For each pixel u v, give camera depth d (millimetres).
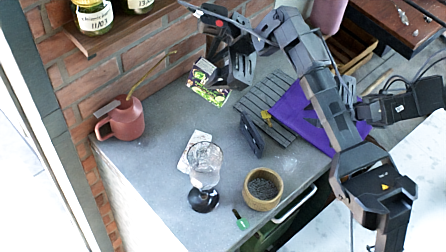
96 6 806
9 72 949
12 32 787
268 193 1053
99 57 978
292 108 1193
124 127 1066
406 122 2329
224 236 1001
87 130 1112
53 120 1002
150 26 1025
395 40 1614
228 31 805
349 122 751
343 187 717
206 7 794
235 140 1134
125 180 1064
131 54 1039
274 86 1230
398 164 1219
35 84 899
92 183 1283
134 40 1019
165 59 1144
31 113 1031
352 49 2566
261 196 1038
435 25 1633
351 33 2628
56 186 1413
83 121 1082
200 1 1088
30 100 939
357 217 699
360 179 724
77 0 763
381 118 1001
